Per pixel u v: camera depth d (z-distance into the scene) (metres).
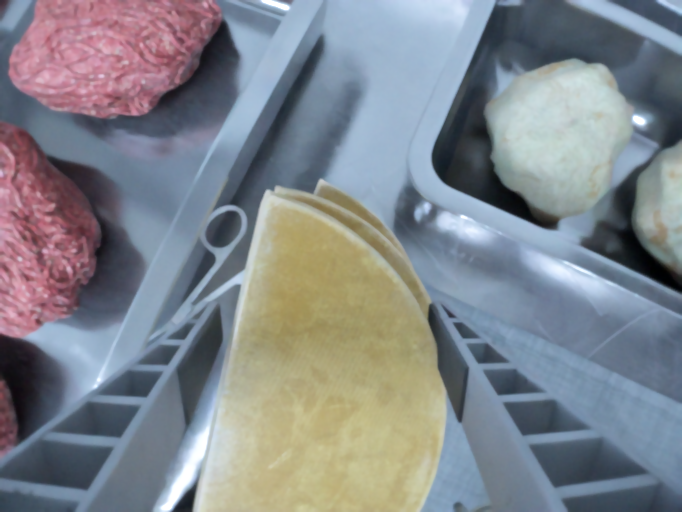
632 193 0.284
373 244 0.150
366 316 0.121
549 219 0.256
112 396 0.086
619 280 0.218
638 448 0.264
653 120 0.282
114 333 0.293
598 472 0.074
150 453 0.081
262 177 0.305
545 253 0.223
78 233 0.263
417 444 0.127
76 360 0.292
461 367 0.103
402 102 0.306
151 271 0.198
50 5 0.275
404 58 0.310
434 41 0.311
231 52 0.315
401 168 0.300
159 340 0.111
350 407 0.121
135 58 0.246
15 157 0.244
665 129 0.282
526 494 0.067
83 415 0.082
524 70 0.297
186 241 0.199
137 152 0.309
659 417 0.265
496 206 0.285
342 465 0.122
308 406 0.119
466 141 0.291
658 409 0.266
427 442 0.128
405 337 0.124
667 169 0.238
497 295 0.285
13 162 0.242
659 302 0.215
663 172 0.239
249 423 0.116
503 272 0.286
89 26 0.242
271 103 0.266
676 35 0.234
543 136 0.239
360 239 0.120
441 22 0.313
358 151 0.303
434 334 0.131
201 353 0.116
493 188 0.290
